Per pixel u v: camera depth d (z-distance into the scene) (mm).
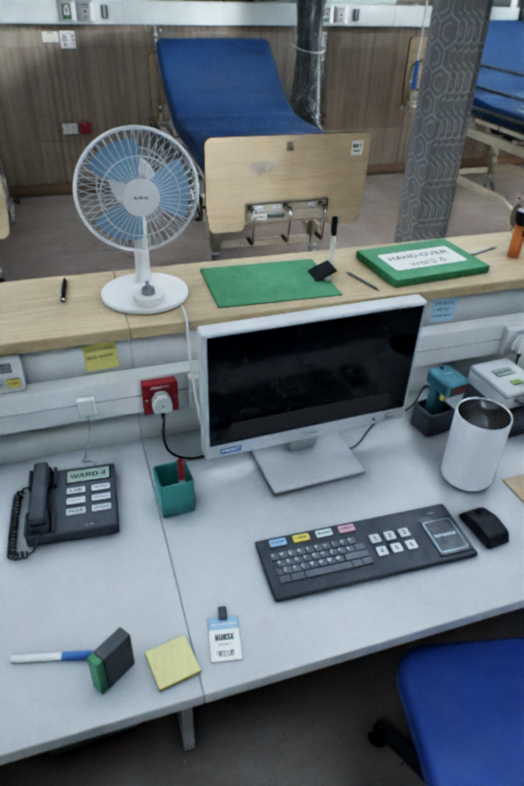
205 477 1447
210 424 1310
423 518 1338
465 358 1696
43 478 1323
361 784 1578
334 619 1141
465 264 1639
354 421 1465
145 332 1363
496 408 1378
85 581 1194
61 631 1104
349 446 1556
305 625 1129
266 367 1276
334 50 5501
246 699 1752
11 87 4889
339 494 1413
